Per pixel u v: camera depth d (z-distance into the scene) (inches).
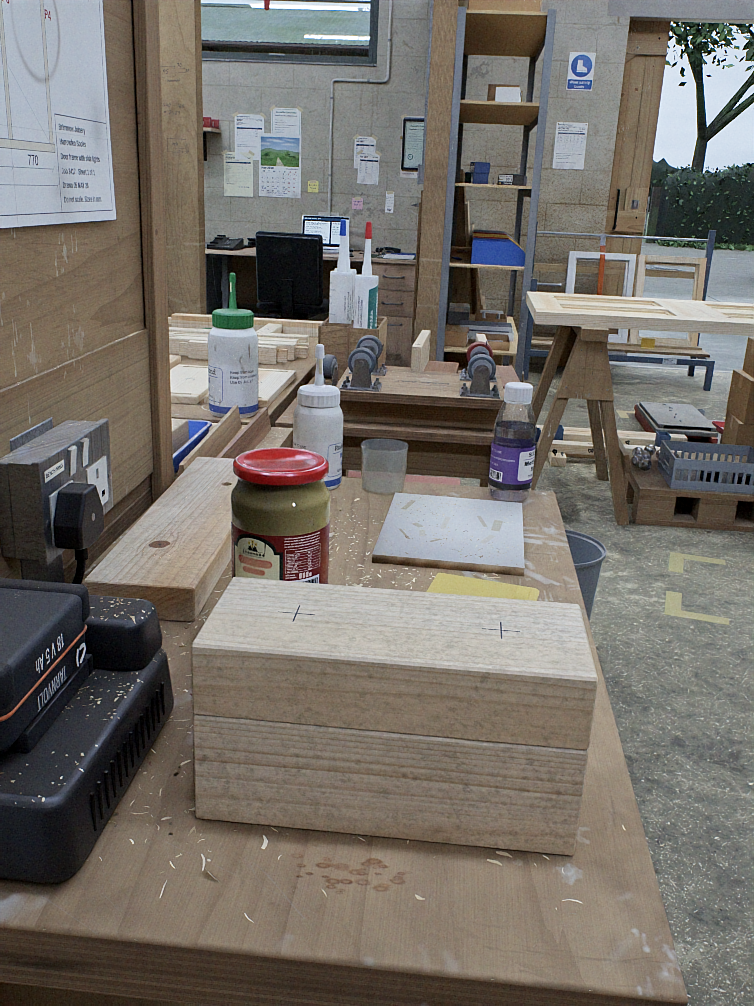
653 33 246.00
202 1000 18.44
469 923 18.84
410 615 21.80
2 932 18.38
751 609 114.56
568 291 253.41
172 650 29.09
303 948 18.04
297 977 18.01
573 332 158.08
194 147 160.93
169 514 37.02
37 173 30.19
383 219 261.86
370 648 20.18
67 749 20.41
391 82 250.19
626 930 18.84
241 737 20.66
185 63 156.70
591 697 19.49
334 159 257.95
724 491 140.64
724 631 108.41
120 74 36.84
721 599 117.02
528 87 199.06
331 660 19.81
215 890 19.41
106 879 19.57
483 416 65.17
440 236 161.78
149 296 41.12
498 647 20.47
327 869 20.14
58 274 32.57
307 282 225.74
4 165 28.05
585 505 149.60
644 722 88.97
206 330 92.22
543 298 148.34
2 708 18.74
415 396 63.54
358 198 260.51
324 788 20.88
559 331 155.64
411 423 65.75
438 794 20.64
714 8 237.09
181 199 163.99
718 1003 58.30
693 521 142.05
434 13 150.64
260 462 28.55
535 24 158.00
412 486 45.92
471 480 159.94
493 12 149.87
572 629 21.47
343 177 259.26
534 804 20.48
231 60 251.86
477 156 254.10
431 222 161.17
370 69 249.66
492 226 259.62
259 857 20.41
